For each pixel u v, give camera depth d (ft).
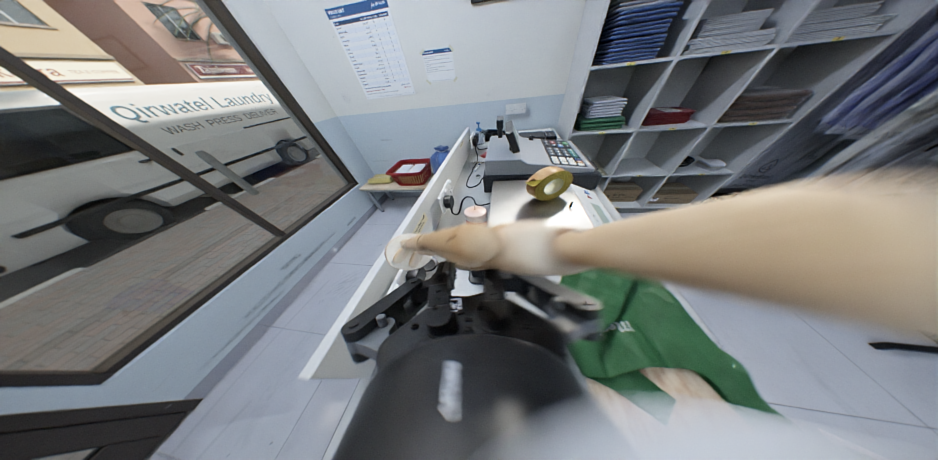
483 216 2.009
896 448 2.244
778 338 3.165
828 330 3.180
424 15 3.912
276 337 4.042
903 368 2.748
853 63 2.987
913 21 2.561
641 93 3.890
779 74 3.795
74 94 2.335
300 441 2.792
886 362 2.814
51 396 2.200
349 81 5.058
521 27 3.866
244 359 3.762
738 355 3.047
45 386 2.202
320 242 5.400
